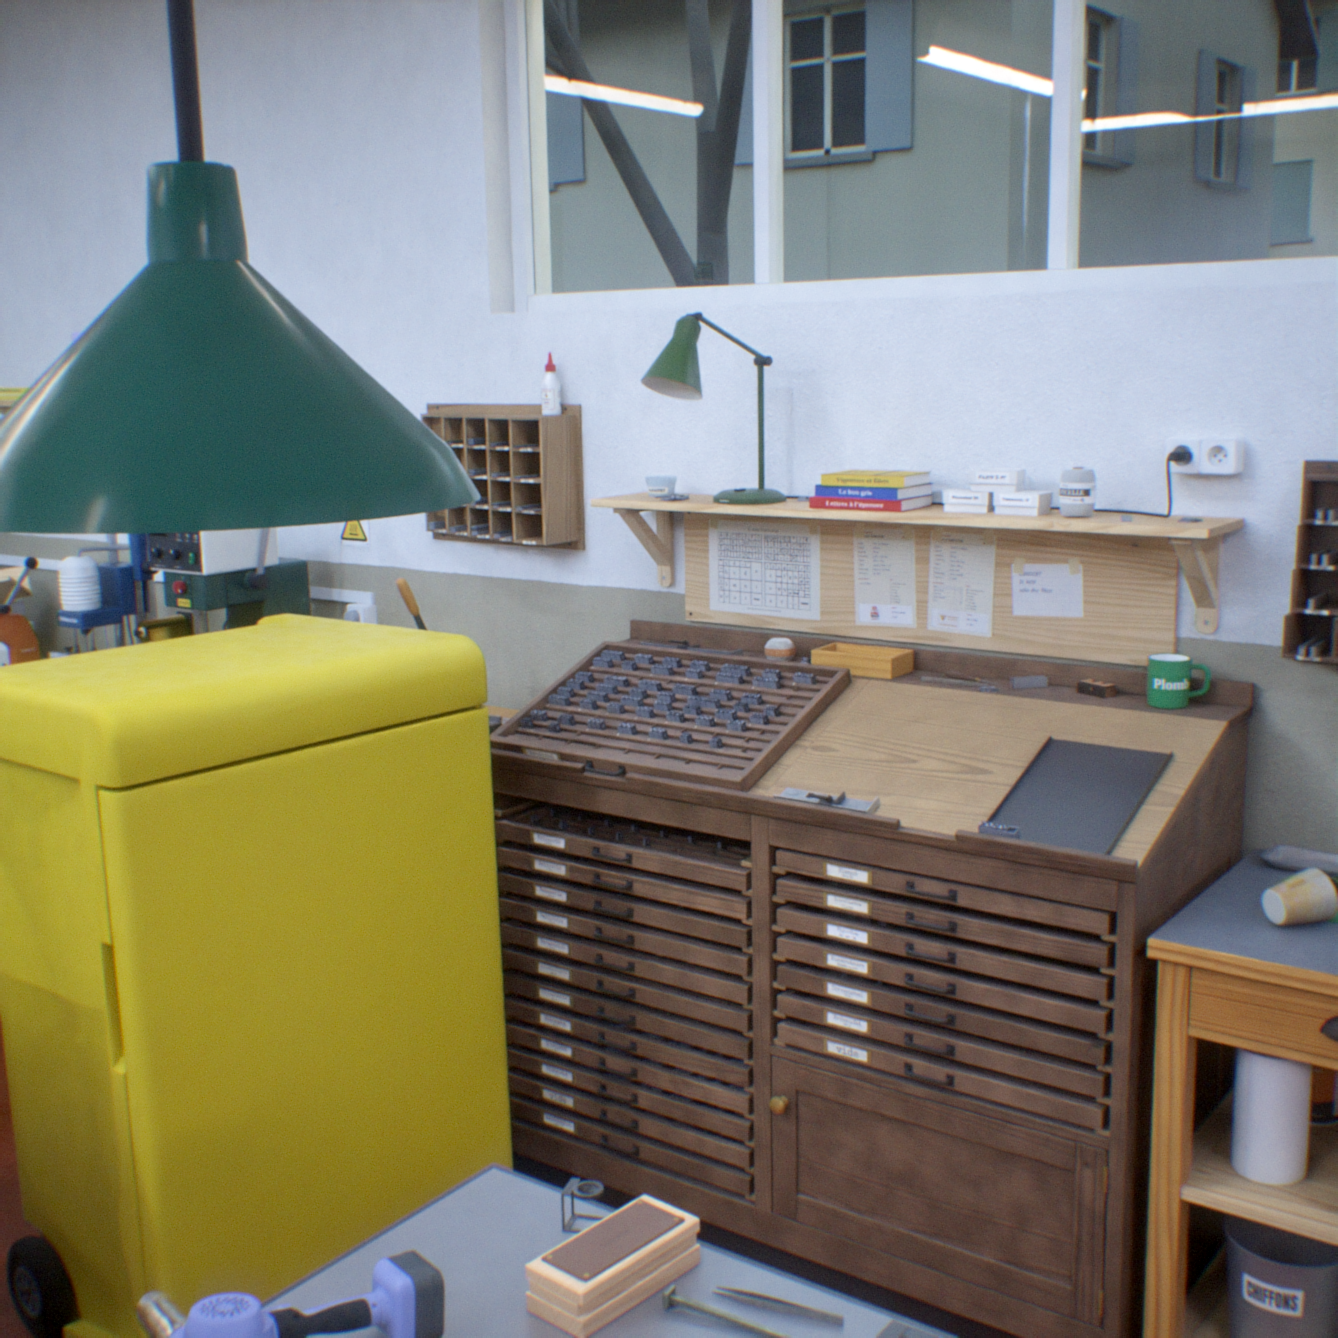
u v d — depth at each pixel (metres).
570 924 3.405
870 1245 3.074
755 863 3.087
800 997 3.099
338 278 4.327
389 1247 1.760
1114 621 3.185
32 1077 3.039
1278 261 2.993
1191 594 3.100
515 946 3.563
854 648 3.505
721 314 3.627
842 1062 3.058
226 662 2.967
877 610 3.497
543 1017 3.498
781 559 3.621
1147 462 3.109
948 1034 2.919
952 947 2.866
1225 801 2.988
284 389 0.938
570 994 3.439
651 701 3.463
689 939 3.312
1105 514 3.120
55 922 2.839
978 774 2.964
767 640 3.664
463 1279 1.696
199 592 4.163
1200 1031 2.637
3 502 0.897
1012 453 3.270
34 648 4.802
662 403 3.764
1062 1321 2.852
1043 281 3.266
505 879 3.498
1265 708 3.053
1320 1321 2.699
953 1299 2.982
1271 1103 2.687
